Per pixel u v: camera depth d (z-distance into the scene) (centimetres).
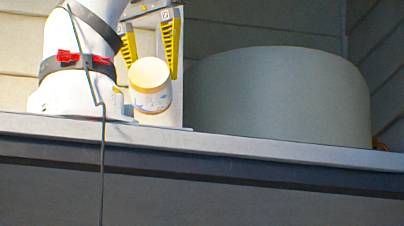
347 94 326.1
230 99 320.0
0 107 254.9
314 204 189.6
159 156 165.0
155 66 235.6
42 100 173.3
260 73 320.0
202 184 180.1
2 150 158.9
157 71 234.7
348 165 171.8
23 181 178.8
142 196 185.8
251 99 317.8
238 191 183.3
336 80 324.9
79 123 162.3
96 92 167.8
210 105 323.0
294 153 169.9
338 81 325.2
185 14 401.1
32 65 260.0
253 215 195.5
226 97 320.9
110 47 181.4
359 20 402.8
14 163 161.3
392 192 173.4
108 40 180.5
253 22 407.1
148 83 232.9
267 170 168.9
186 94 332.5
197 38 399.7
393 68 370.0
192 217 196.6
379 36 383.6
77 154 161.7
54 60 177.0
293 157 169.6
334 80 324.4
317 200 187.6
